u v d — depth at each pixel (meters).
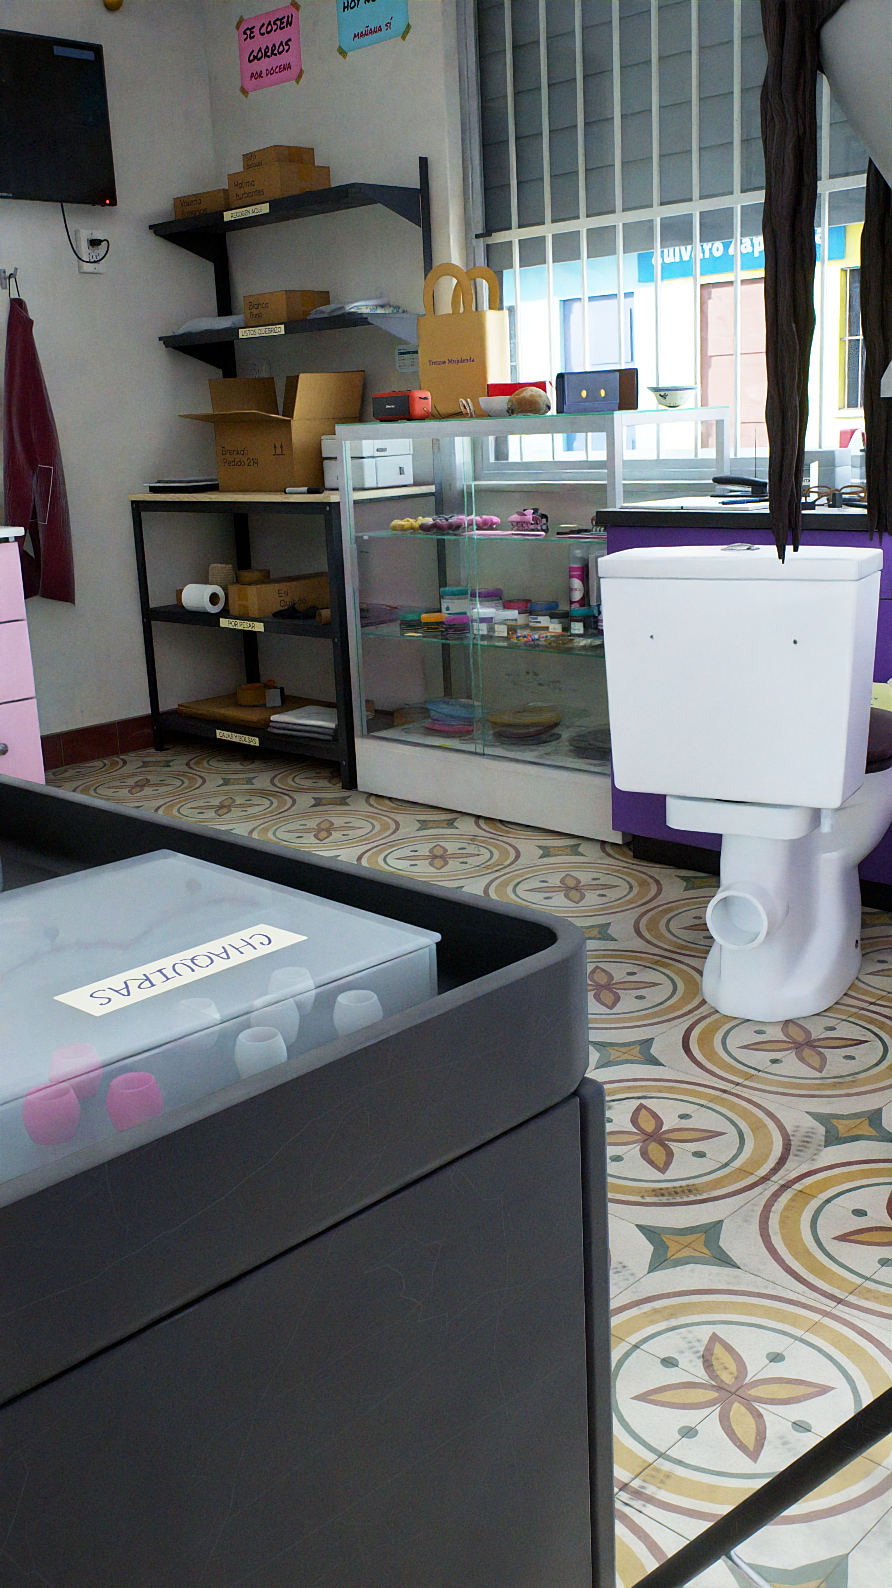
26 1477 0.305
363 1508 0.381
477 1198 0.397
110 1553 0.324
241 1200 0.334
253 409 4.460
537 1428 0.431
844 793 2.197
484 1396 0.411
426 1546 0.402
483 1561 0.421
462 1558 0.414
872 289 0.788
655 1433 1.492
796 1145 2.051
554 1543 0.445
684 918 2.973
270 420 4.180
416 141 4.066
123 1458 0.323
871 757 2.409
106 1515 0.322
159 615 4.591
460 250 4.083
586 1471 0.452
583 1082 0.432
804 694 2.174
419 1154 0.375
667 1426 1.501
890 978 2.618
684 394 3.474
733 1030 2.434
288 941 0.418
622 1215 1.895
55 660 4.497
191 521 4.780
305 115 4.341
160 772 4.450
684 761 2.291
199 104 4.591
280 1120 0.340
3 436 4.228
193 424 4.735
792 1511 1.378
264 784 4.240
